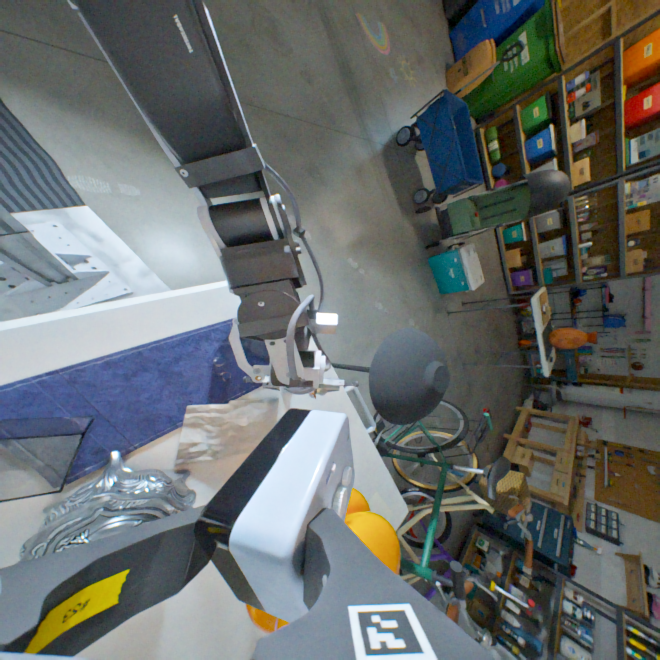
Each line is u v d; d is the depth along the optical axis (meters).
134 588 0.073
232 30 1.286
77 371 0.296
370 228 1.988
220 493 0.098
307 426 0.139
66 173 0.871
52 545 0.208
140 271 0.636
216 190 0.216
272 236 0.241
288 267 0.224
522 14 2.734
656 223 3.379
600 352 4.531
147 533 0.082
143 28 0.122
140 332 0.339
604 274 3.635
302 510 0.089
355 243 1.864
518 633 2.227
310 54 1.630
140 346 0.336
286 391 0.338
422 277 2.520
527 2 2.633
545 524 2.809
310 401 0.525
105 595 0.067
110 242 0.599
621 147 2.882
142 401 0.336
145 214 1.017
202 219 0.219
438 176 2.194
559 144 3.567
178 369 0.365
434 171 2.192
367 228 1.963
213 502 0.094
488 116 3.664
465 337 3.216
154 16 0.120
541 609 2.284
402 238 2.296
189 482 0.372
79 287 0.555
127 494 0.251
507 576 2.470
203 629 0.378
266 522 0.085
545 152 3.323
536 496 3.463
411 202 2.424
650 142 2.892
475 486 3.279
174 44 0.128
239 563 0.086
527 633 2.212
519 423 4.335
